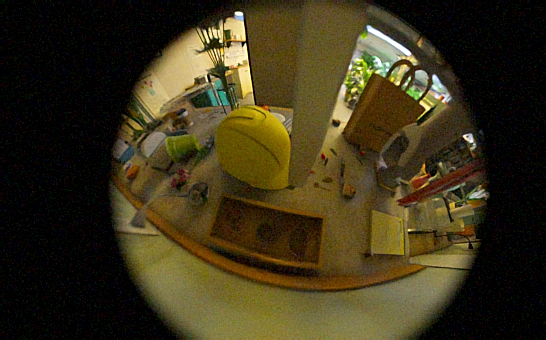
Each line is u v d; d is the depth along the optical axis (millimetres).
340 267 221
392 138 195
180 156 255
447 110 77
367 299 106
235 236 218
